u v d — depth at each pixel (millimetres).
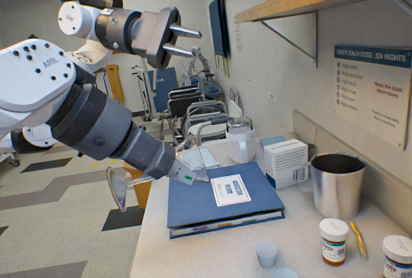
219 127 2787
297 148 805
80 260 1967
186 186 851
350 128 801
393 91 594
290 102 1279
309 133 1057
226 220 703
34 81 291
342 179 624
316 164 726
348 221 661
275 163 800
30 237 2307
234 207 716
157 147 408
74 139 354
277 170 809
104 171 3335
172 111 3273
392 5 568
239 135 964
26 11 4890
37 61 302
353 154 767
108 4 579
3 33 4985
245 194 763
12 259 2082
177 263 615
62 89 316
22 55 292
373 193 702
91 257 1979
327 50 863
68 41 5092
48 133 635
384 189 655
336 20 786
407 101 560
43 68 304
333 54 831
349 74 751
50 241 2219
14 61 283
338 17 773
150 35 543
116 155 397
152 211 817
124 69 5313
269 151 810
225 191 792
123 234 2169
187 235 694
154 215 797
